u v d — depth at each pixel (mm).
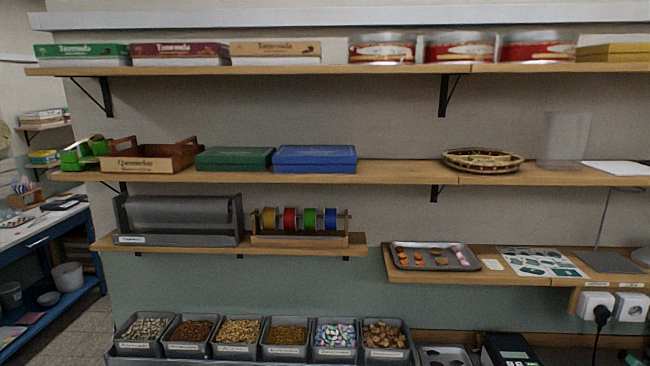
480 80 1138
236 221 1209
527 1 1064
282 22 1084
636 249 1256
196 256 1388
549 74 1122
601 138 1173
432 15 1056
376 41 904
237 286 1420
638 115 1145
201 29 1136
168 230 1311
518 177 985
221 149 1151
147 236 1204
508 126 1176
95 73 958
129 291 1455
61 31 1161
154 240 1209
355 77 1155
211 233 1283
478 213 1273
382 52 910
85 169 1090
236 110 1208
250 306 1446
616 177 979
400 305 1405
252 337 1310
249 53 934
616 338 1382
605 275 1093
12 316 2676
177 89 1197
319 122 1205
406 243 1275
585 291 1077
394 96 1166
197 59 950
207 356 1296
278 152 1074
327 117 1198
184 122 1230
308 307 1432
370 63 926
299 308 1436
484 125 1179
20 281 3007
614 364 1321
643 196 1224
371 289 1391
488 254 1227
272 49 930
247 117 1213
